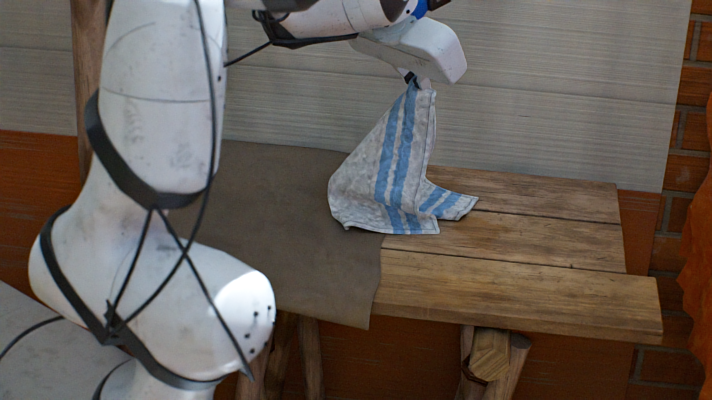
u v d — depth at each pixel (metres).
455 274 1.557
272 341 1.625
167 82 0.948
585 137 1.889
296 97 1.937
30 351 1.543
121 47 0.950
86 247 1.019
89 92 1.800
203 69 0.961
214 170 1.015
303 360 2.046
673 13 1.774
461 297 1.502
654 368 2.065
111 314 1.010
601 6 1.788
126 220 1.020
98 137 0.981
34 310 1.638
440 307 1.478
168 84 0.949
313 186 1.787
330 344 2.144
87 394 1.461
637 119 1.861
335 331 2.129
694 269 1.809
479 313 1.472
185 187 0.991
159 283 0.996
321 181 1.805
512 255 1.613
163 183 0.977
